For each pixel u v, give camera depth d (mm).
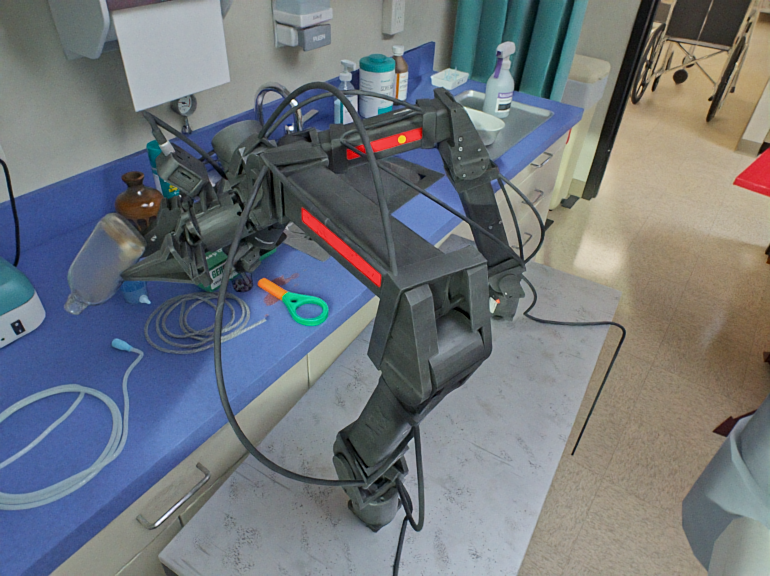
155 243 646
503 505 741
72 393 775
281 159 525
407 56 1848
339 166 769
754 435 140
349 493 667
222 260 956
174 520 828
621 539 1555
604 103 2822
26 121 970
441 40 2030
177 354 843
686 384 2034
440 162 1412
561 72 1870
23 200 998
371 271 461
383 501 677
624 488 1683
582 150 3009
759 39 6316
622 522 1596
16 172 990
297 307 933
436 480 766
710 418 1912
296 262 1043
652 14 2541
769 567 127
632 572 1484
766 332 2283
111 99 1082
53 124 1010
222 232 612
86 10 868
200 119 1276
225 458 875
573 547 1532
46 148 1016
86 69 1020
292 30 1317
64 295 941
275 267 1028
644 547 1540
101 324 888
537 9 1922
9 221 992
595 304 1088
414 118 756
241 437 469
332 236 492
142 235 637
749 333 2274
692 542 161
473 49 1996
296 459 784
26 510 638
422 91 1835
